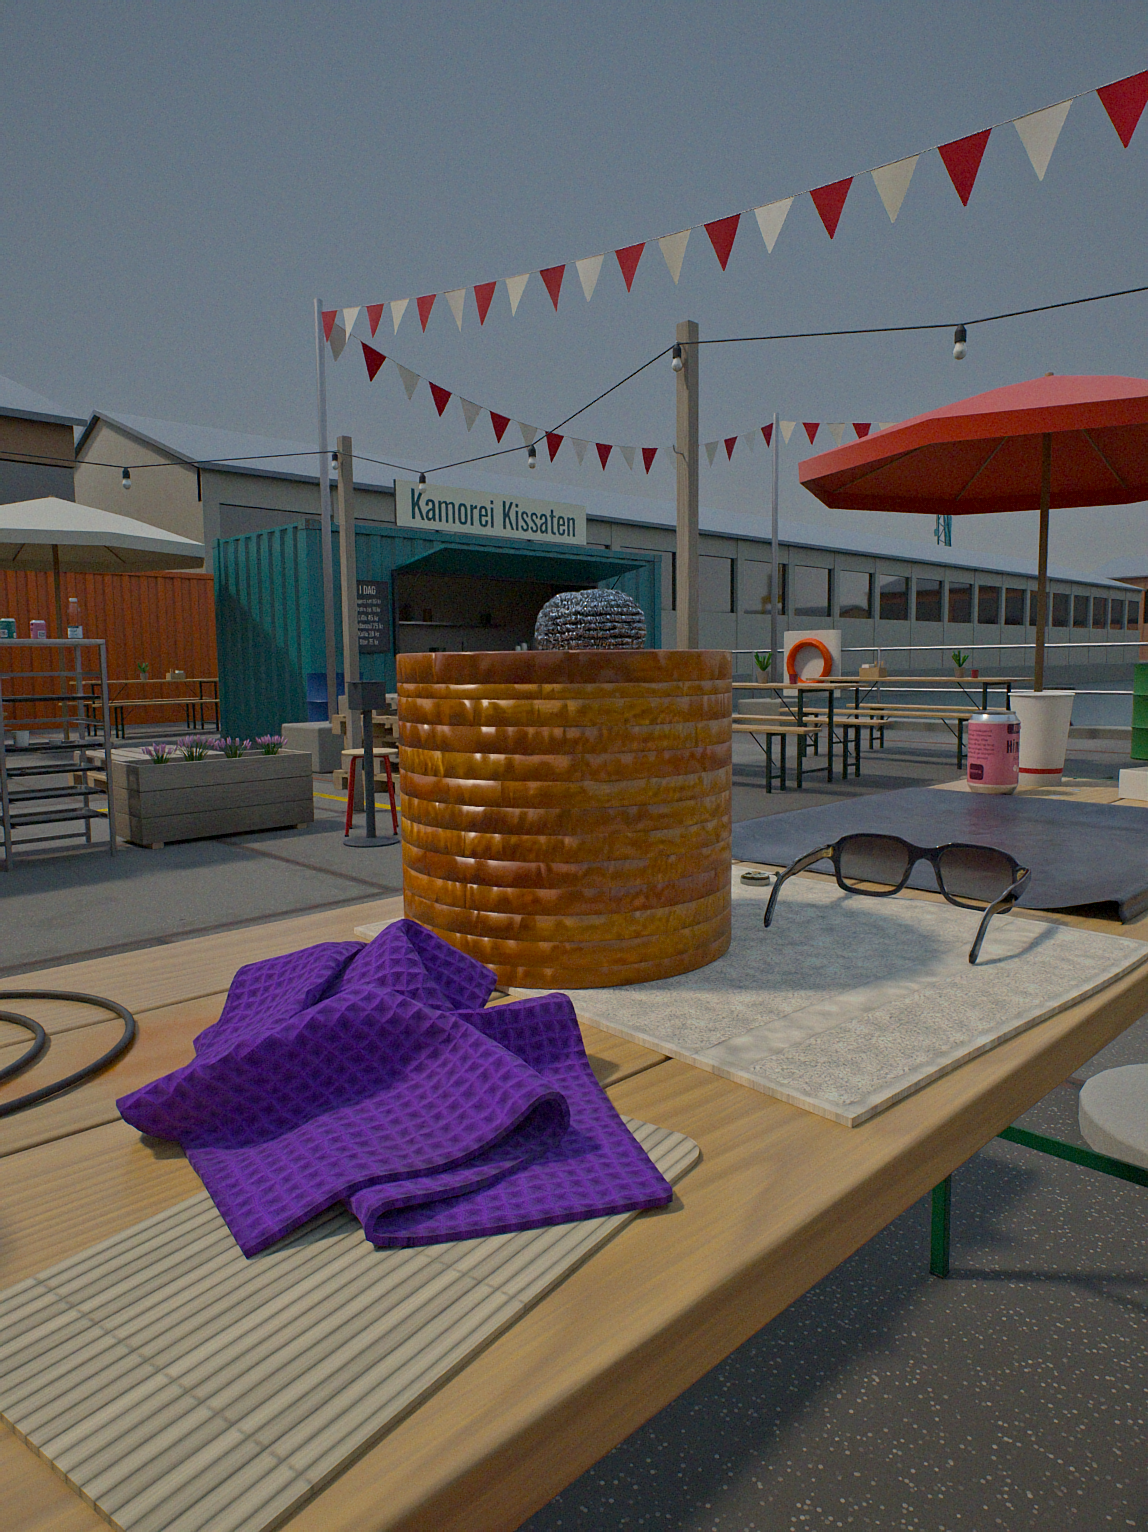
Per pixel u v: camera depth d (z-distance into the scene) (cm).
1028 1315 142.9
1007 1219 167.4
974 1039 47.7
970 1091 43.0
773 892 67.8
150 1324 28.0
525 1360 26.7
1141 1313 143.1
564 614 60.8
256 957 64.0
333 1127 36.8
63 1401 25.1
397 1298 29.0
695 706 57.3
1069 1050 50.3
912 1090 42.9
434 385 953.8
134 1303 28.9
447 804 57.1
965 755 844.4
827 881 83.9
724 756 60.6
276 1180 34.2
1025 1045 48.0
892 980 56.6
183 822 527.4
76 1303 29.0
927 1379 130.5
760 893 78.1
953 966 59.1
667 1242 32.1
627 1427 27.3
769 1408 125.8
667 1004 53.1
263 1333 27.6
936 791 128.7
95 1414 24.7
